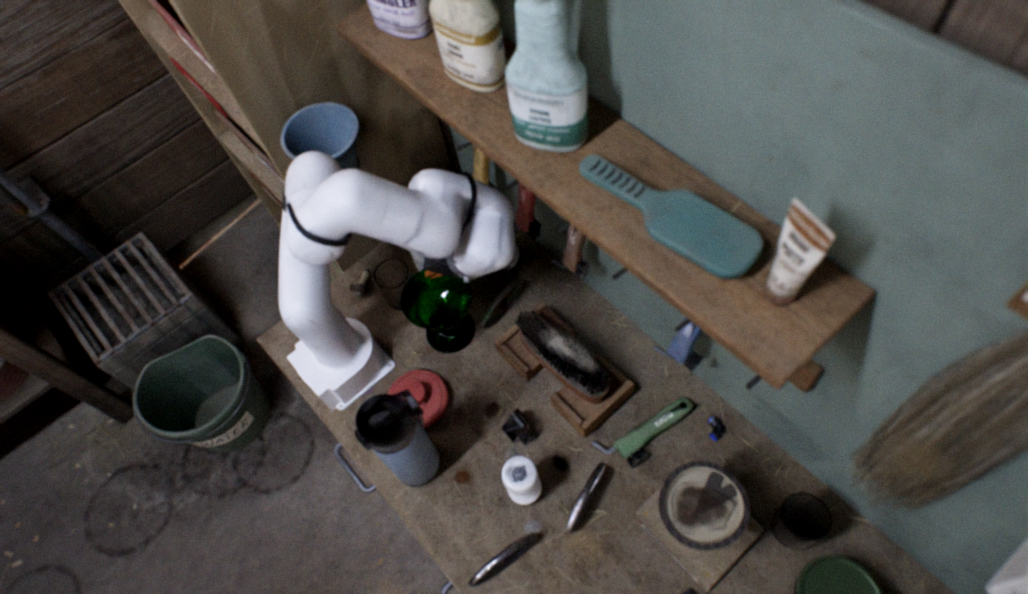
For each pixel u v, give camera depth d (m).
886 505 1.058
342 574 2.048
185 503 2.206
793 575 1.112
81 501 2.252
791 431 1.133
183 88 1.607
